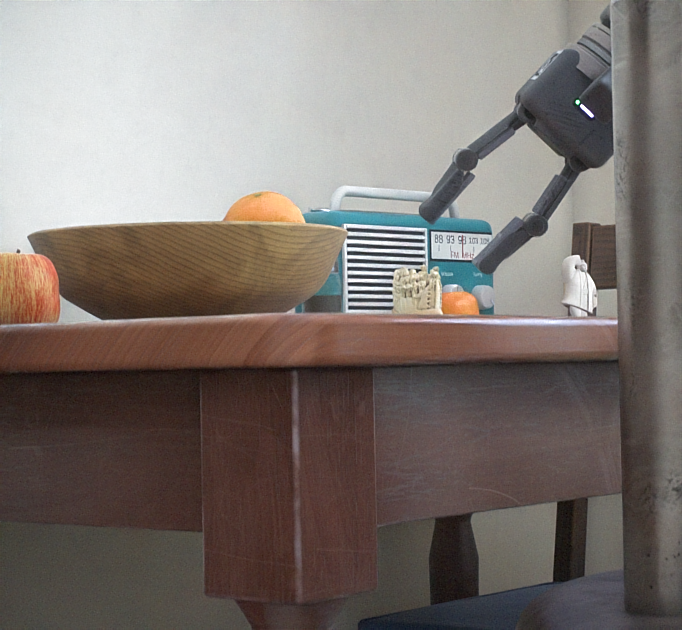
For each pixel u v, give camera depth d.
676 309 0.825
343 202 2.173
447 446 1.022
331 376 0.908
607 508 2.539
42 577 1.786
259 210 1.588
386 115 2.244
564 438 1.118
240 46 2.037
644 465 0.831
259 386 0.900
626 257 0.841
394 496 0.982
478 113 2.401
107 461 0.996
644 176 0.832
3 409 1.049
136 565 1.886
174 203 1.947
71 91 1.835
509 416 1.072
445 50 2.347
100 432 1.000
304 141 2.119
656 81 0.830
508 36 2.463
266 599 0.897
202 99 1.986
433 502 1.010
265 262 1.572
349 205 2.181
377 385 0.974
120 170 1.886
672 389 0.825
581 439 1.134
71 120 1.834
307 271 1.613
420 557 2.271
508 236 1.232
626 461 0.842
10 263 1.427
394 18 2.263
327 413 0.905
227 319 0.885
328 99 2.156
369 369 0.933
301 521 0.887
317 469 0.898
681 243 0.826
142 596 1.891
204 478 0.923
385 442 0.977
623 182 0.842
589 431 1.141
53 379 1.023
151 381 0.976
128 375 0.987
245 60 2.043
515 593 2.085
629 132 0.838
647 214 0.831
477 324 0.969
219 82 2.008
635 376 0.835
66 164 1.827
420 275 1.226
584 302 1.669
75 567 1.820
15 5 1.781
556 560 2.239
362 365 0.900
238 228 1.546
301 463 0.888
